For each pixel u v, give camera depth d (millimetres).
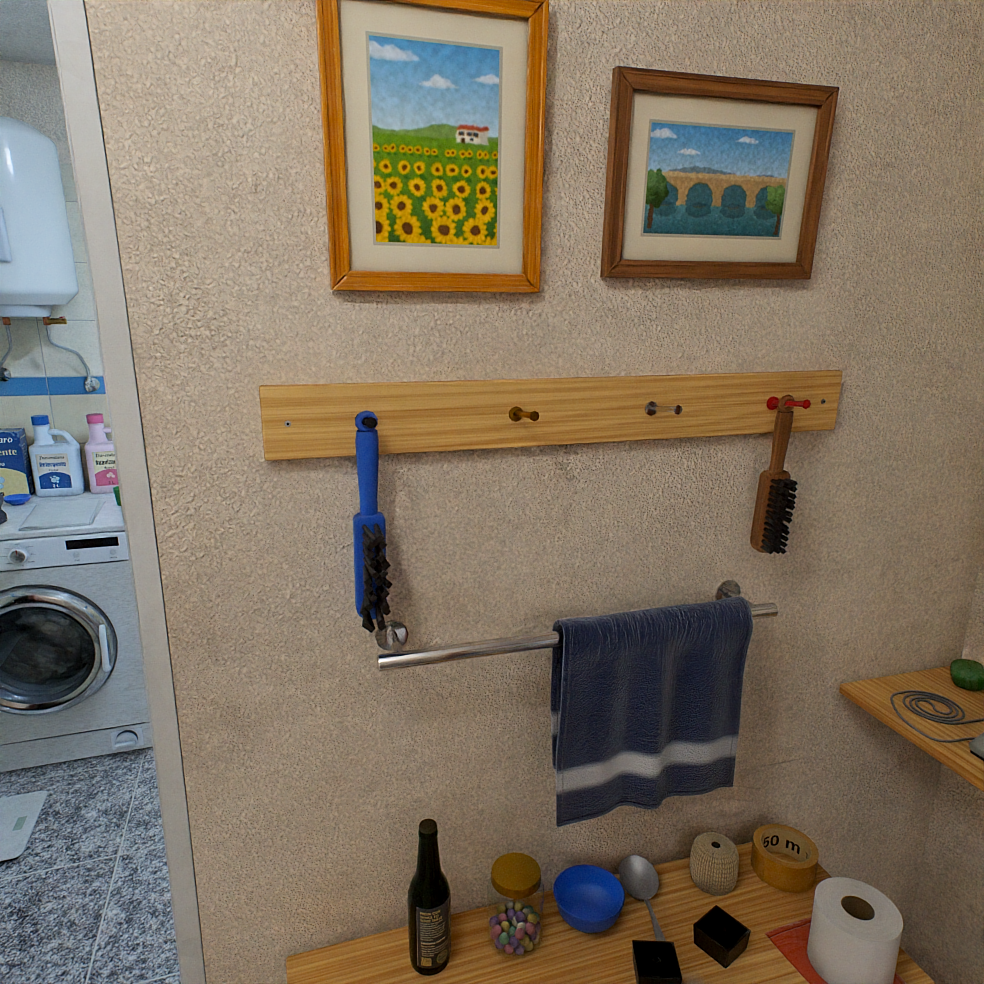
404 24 815
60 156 2595
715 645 1062
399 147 847
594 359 1001
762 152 982
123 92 767
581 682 1015
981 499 1288
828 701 1308
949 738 1132
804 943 1115
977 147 1094
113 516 2497
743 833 1332
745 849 1300
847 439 1167
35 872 2110
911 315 1140
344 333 894
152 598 909
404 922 1157
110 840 2226
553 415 986
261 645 967
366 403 906
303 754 1027
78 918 1959
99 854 2173
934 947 1496
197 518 900
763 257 1027
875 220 1076
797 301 1073
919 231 1103
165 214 806
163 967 1819
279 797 1034
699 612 1059
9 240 2286
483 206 894
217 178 811
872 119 1031
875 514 1226
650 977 1022
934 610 1326
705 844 1210
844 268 1082
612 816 1229
